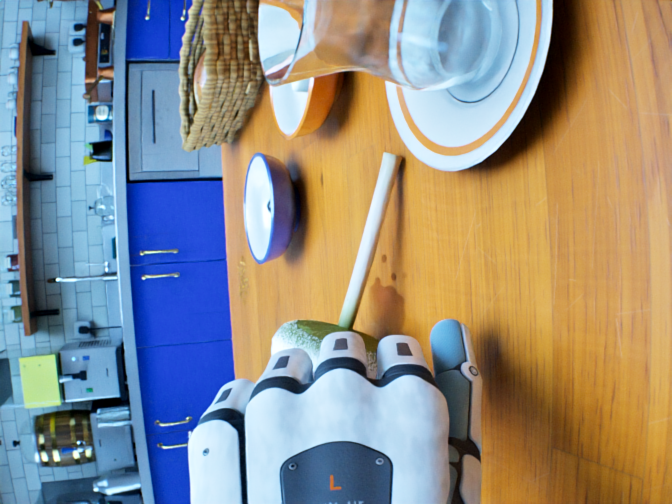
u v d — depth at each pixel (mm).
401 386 156
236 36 473
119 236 1930
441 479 136
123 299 1950
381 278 308
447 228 242
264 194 469
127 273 1950
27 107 2231
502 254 208
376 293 315
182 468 2105
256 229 473
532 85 160
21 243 2176
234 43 472
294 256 451
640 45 134
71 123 2400
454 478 145
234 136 617
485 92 198
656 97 133
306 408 154
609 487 163
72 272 2455
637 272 149
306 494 133
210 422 155
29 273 2285
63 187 2412
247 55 479
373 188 307
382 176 271
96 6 2003
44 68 2321
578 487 176
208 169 2100
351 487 133
